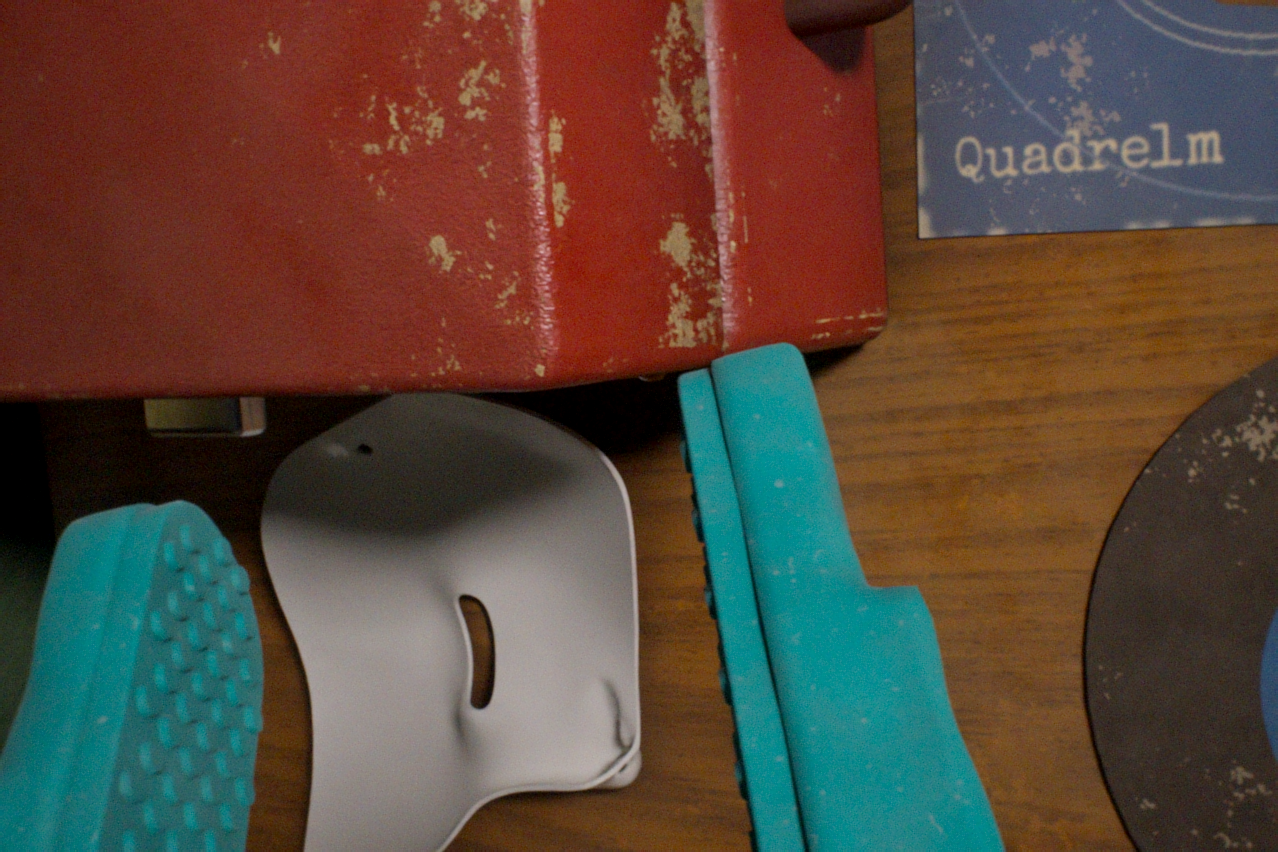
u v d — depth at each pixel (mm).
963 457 412
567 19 301
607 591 477
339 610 534
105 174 369
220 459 585
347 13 318
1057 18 385
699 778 472
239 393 351
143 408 608
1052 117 388
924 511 420
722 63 347
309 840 525
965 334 408
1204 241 371
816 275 377
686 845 477
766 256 359
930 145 408
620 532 460
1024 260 397
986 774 417
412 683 532
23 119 385
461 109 303
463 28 301
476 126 302
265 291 341
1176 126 371
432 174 309
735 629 117
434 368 314
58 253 382
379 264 320
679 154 331
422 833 507
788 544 121
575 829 502
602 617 482
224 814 140
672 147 329
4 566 710
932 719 107
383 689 537
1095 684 395
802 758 107
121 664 130
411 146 312
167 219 357
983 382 407
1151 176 376
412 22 309
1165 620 383
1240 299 368
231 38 339
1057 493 398
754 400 134
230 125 342
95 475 630
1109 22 378
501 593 506
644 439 471
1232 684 376
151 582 138
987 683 414
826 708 109
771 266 361
